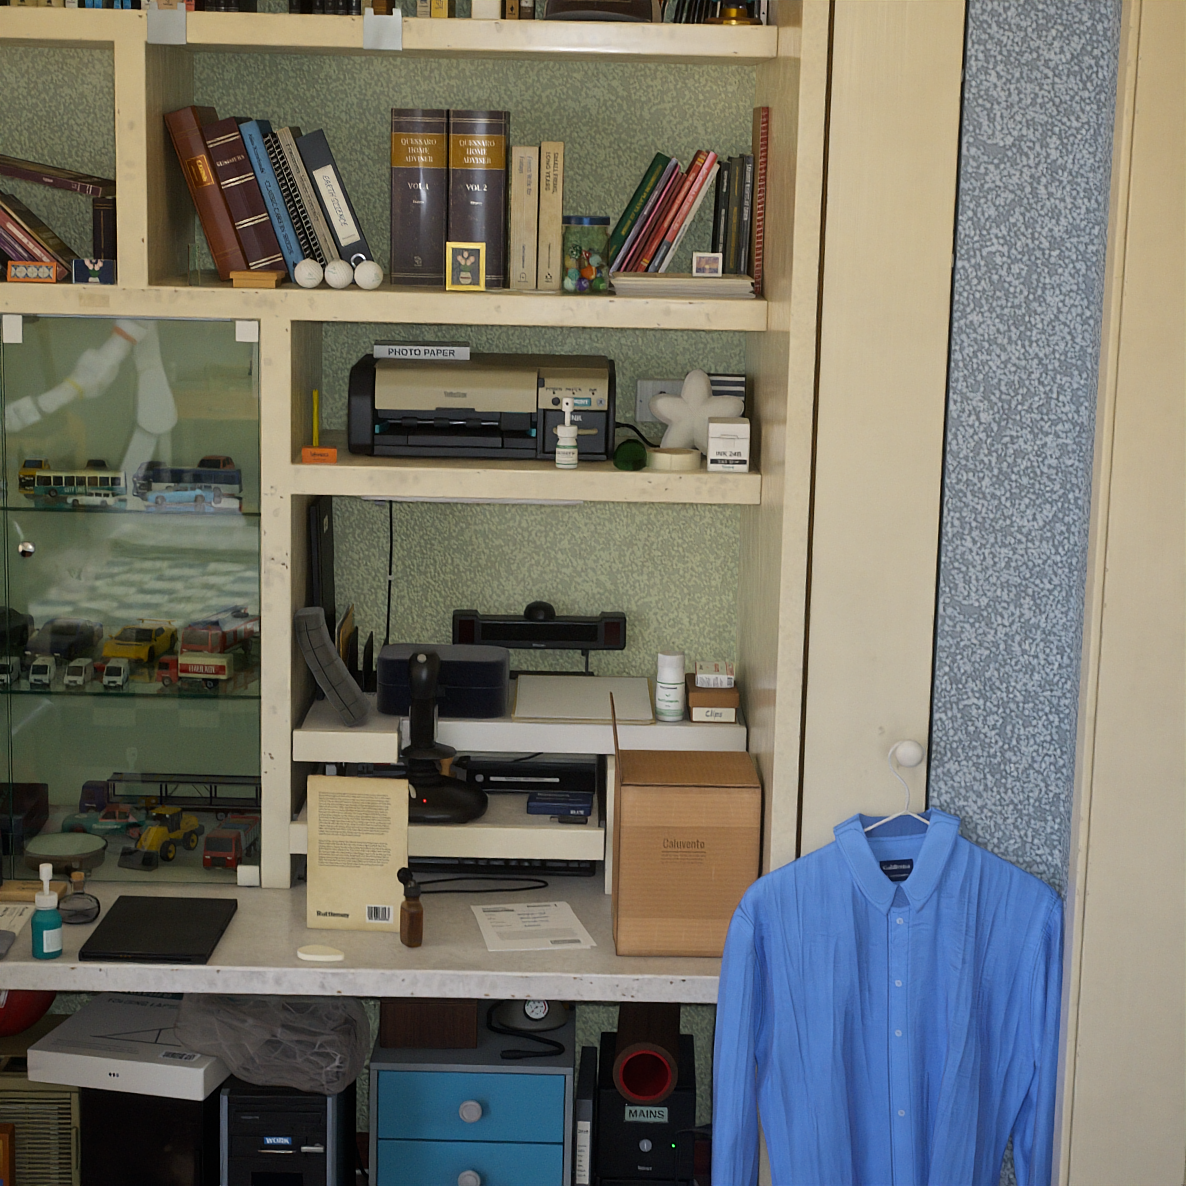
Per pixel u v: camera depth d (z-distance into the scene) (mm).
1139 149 3070
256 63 4056
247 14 3594
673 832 3524
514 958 3537
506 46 3603
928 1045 3422
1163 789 3219
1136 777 3216
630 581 4215
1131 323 3109
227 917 3643
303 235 3807
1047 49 3213
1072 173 3243
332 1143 3715
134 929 3574
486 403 3795
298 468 3714
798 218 3254
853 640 3357
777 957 3402
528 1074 3905
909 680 3368
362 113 4071
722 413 3878
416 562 4208
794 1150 3435
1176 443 3137
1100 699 3197
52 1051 3722
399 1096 3911
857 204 3251
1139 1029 3279
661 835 3524
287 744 3792
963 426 3303
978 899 3384
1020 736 3381
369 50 3723
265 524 3730
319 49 3737
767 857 3461
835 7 3205
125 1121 3791
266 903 3761
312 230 3802
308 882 3637
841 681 3367
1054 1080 3387
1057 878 3417
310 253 3812
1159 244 3091
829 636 3356
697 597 4221
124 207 3643
